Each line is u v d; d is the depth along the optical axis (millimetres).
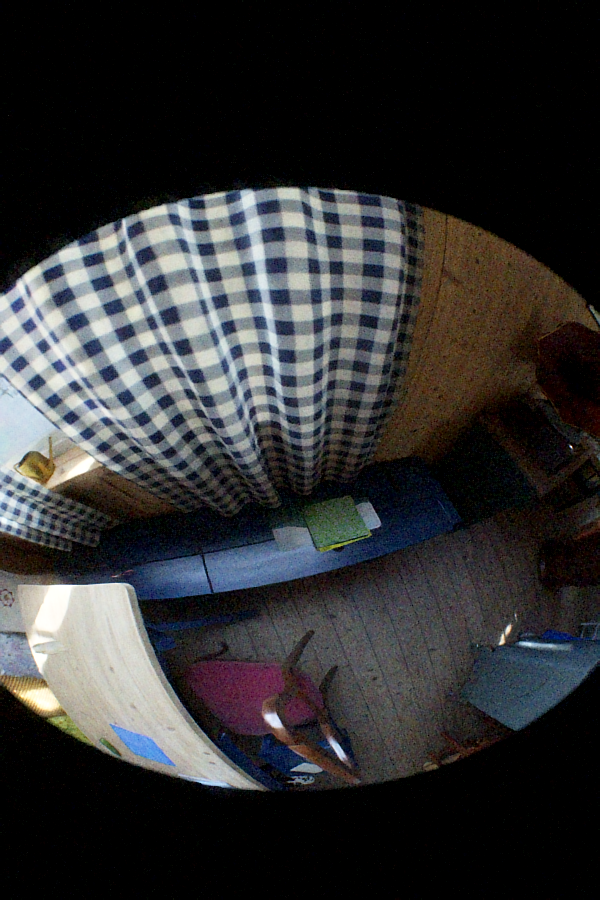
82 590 381
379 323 196
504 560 972
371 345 237
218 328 183
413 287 163
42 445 371
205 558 721
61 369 144
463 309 227
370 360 263
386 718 493
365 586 1022
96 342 126
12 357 71
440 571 1013
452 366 416
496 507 711
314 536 739
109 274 60
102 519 578
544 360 257
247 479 479
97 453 297
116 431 287
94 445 278
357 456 521
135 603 395
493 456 663
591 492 656
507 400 597
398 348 292
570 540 668
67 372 153
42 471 348
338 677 740
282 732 126
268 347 234
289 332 185
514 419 564
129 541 761
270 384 307
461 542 1084
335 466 602
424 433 753
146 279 76
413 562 1062
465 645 726
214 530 775
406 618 898
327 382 312
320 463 558
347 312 191
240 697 398
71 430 228
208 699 386
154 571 695
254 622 952
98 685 208
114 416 233
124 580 672
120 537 771
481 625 777
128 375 193
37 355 102
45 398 157
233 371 251
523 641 509
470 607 861
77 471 375
